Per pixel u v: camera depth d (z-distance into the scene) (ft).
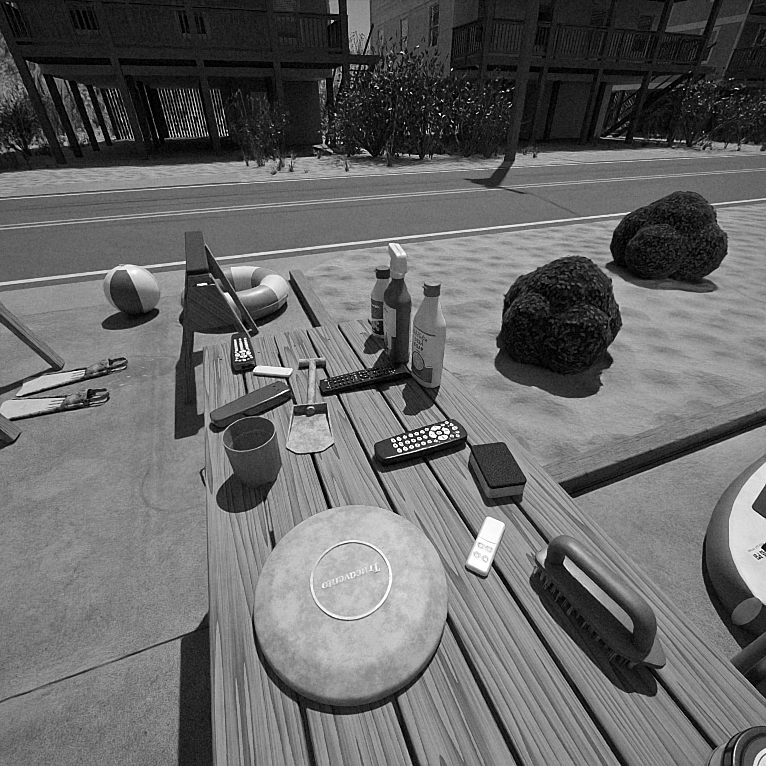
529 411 6.843
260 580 1.663
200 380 7.687
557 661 1.486
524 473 2.231
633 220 12.105
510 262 13.505
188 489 5.470
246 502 2.077
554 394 7.246
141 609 4.147
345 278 12.306
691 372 7.823
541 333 7.355
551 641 1.524
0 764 3.143
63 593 4.286
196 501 5.301
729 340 8.897
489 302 10.713
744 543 4.191
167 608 4.155
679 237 11.174
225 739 1.289
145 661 3.750
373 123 41.688
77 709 3.443
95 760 3.167
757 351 8.487
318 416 2.643
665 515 5.069
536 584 1.708
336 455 2.357
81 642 3.886
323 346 3.446
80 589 4.322
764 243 15.342
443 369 3.129
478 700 1.372
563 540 1.591
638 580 1.718
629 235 12.214
